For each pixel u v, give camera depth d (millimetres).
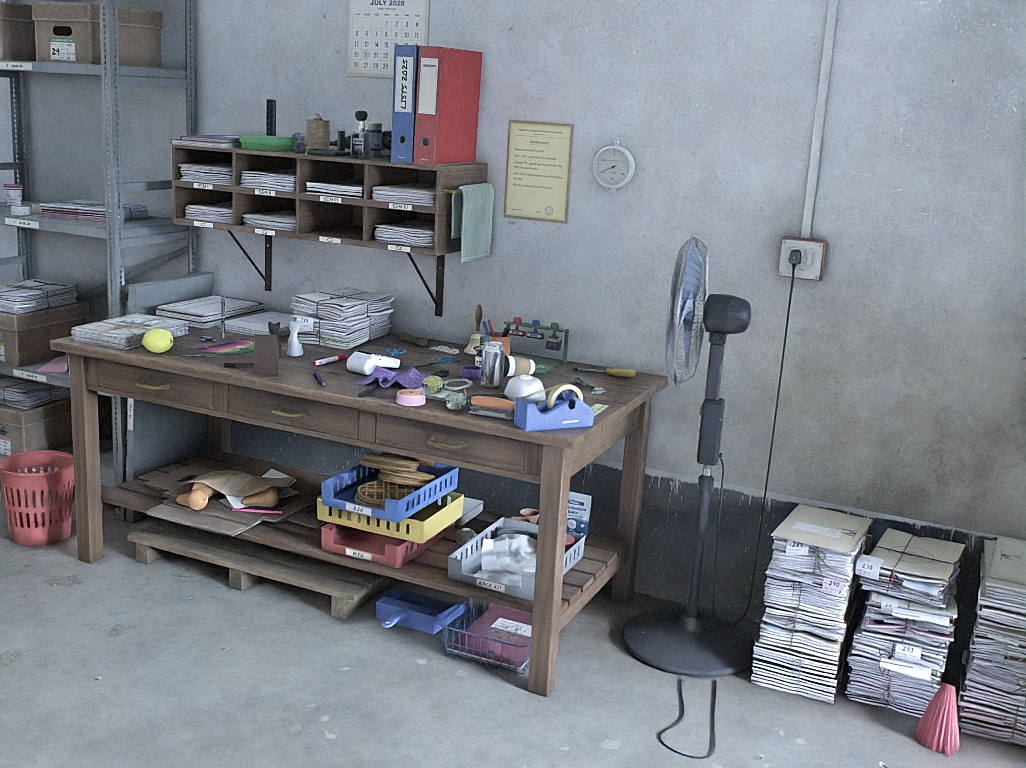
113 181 3803
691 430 3567
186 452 4293
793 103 3231
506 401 2967
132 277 4398
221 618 3414
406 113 3396
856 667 3106
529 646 3302
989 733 2980
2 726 2784
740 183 3342
